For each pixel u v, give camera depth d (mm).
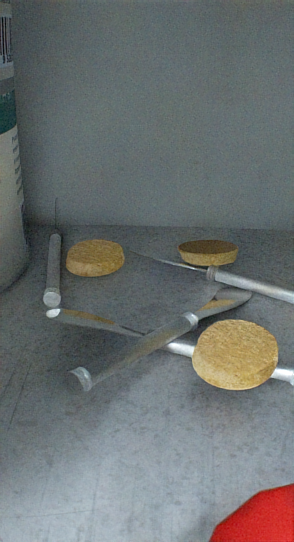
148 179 450
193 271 368
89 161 443
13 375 260
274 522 108
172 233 432
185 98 406
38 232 437
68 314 305
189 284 351
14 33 378
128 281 355
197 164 439
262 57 379
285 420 228
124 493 191
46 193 462
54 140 433
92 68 395
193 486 194
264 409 236
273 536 103
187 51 383
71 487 193
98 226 447
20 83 404
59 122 424
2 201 320
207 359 244
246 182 444
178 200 459
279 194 448
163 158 438
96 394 248
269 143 422
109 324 296
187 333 297
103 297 335
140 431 225
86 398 246
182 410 237
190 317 280
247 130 417
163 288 346
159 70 394
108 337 294
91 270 361
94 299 333
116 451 213
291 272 366
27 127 427
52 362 272
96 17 369
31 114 420
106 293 340
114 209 468
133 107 413
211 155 433
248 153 429
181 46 380
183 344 271
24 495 187
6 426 225
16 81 403
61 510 181
